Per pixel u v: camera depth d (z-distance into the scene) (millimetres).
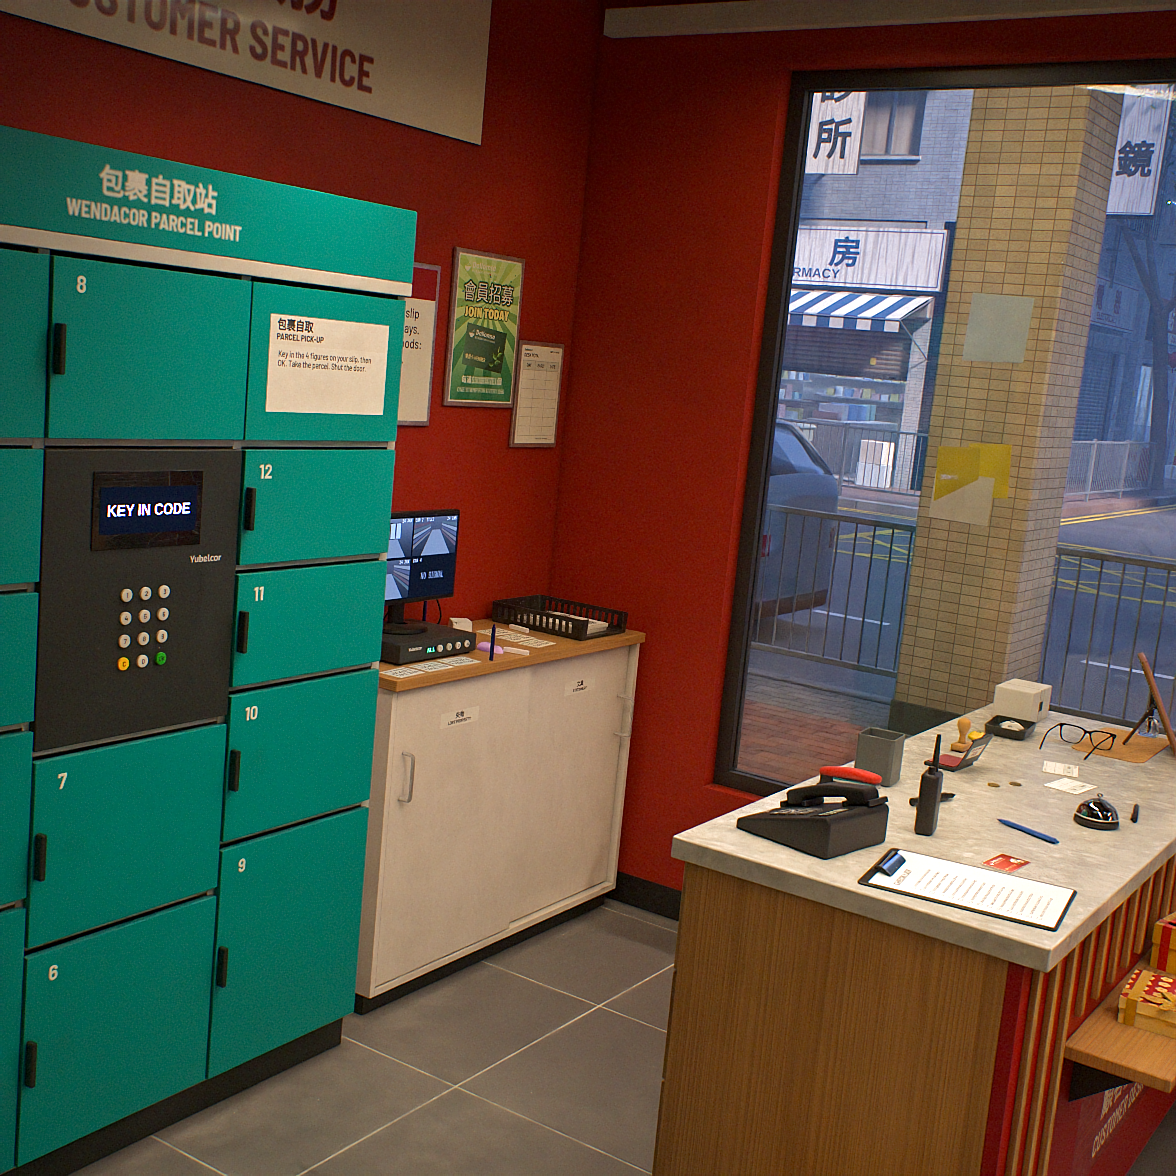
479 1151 3278
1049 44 3884
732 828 2698
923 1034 2406
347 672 3577
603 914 4722
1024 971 2308
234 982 3294
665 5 4445
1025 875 2596
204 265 2902
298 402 3168
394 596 3978
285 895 3385
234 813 3206
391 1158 3218
